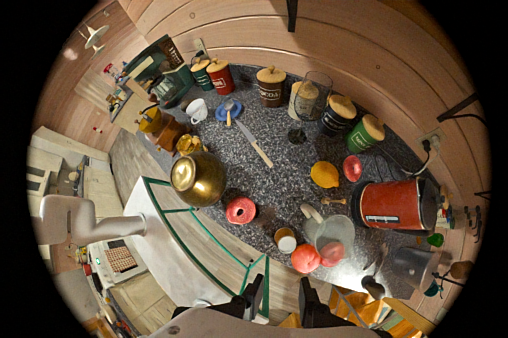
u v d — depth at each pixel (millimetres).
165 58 282
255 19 179
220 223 325
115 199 1243
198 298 258
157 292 658
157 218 352
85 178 748
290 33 194
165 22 185
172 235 338
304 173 339
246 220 299
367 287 187
